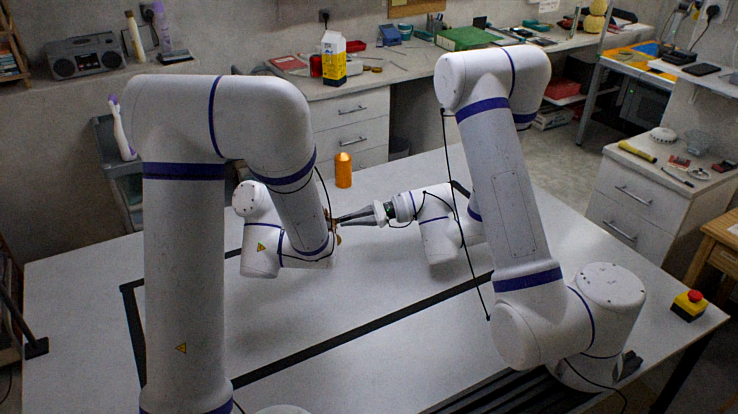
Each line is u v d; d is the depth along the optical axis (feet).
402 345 4.610
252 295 5.126
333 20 9.596
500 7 11.440
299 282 5.282
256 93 2.460
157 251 2.568
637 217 6.621
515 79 3.852
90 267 5.461
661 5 14.329
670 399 5.673
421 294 5.141
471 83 3.744
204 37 8.581
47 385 4.235
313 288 5.210
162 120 2.479
